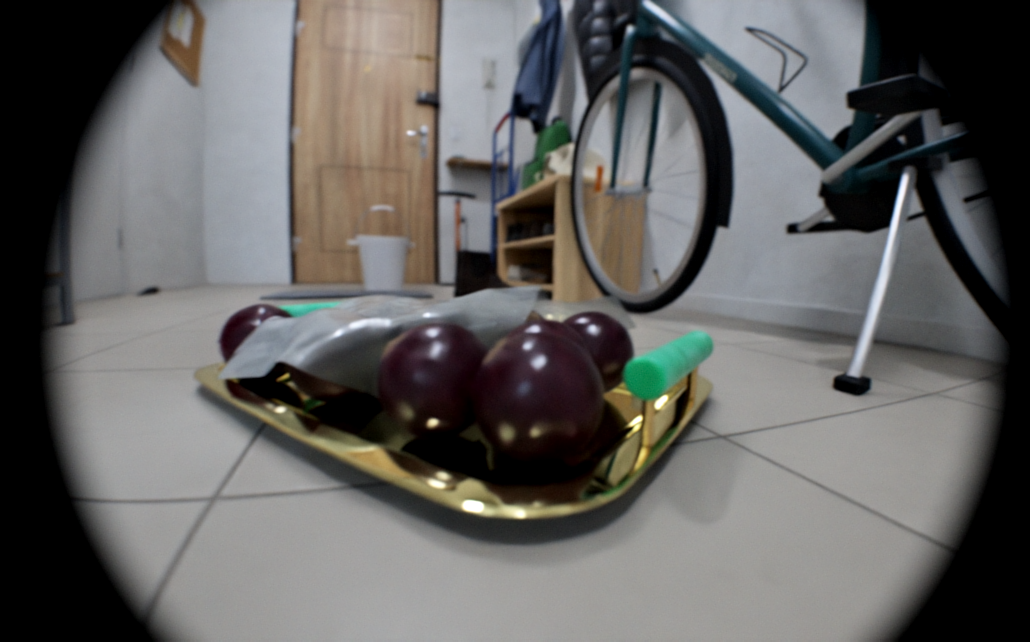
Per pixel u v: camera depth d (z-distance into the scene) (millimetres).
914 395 413
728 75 756
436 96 2877
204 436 282
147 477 218
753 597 149
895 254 443
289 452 267
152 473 223
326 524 192
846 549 173
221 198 2580
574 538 190
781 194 1028
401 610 143
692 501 221
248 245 2678
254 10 2446
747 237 1142
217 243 2613
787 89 979
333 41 2630
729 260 1210
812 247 954
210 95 2455
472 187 3101
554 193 1694
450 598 151
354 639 128
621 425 329
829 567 162
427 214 3008
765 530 192
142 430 282
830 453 277
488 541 186
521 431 226
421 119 2897
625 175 1713
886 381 474
